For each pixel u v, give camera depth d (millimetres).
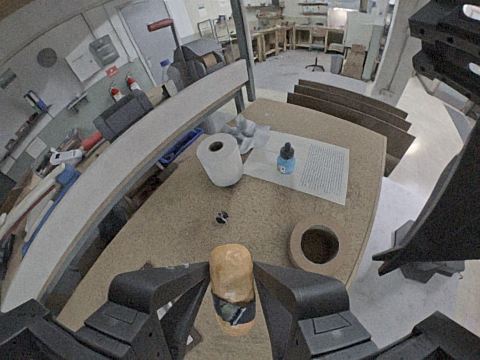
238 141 489
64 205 271
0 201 904
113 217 1008
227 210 376
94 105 1743
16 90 701
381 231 362
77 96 1408
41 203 371
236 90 636
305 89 795
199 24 2248
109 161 342
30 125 962
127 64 1810
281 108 581
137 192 1224
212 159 334
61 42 879
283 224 330
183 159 909
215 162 331
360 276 317
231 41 2720
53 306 596
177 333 52
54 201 358
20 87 731
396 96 1083
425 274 241
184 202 414
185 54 456
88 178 308
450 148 1038
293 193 366
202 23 2274
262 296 77
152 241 365
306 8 2945
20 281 170
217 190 415
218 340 220
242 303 82
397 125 552
